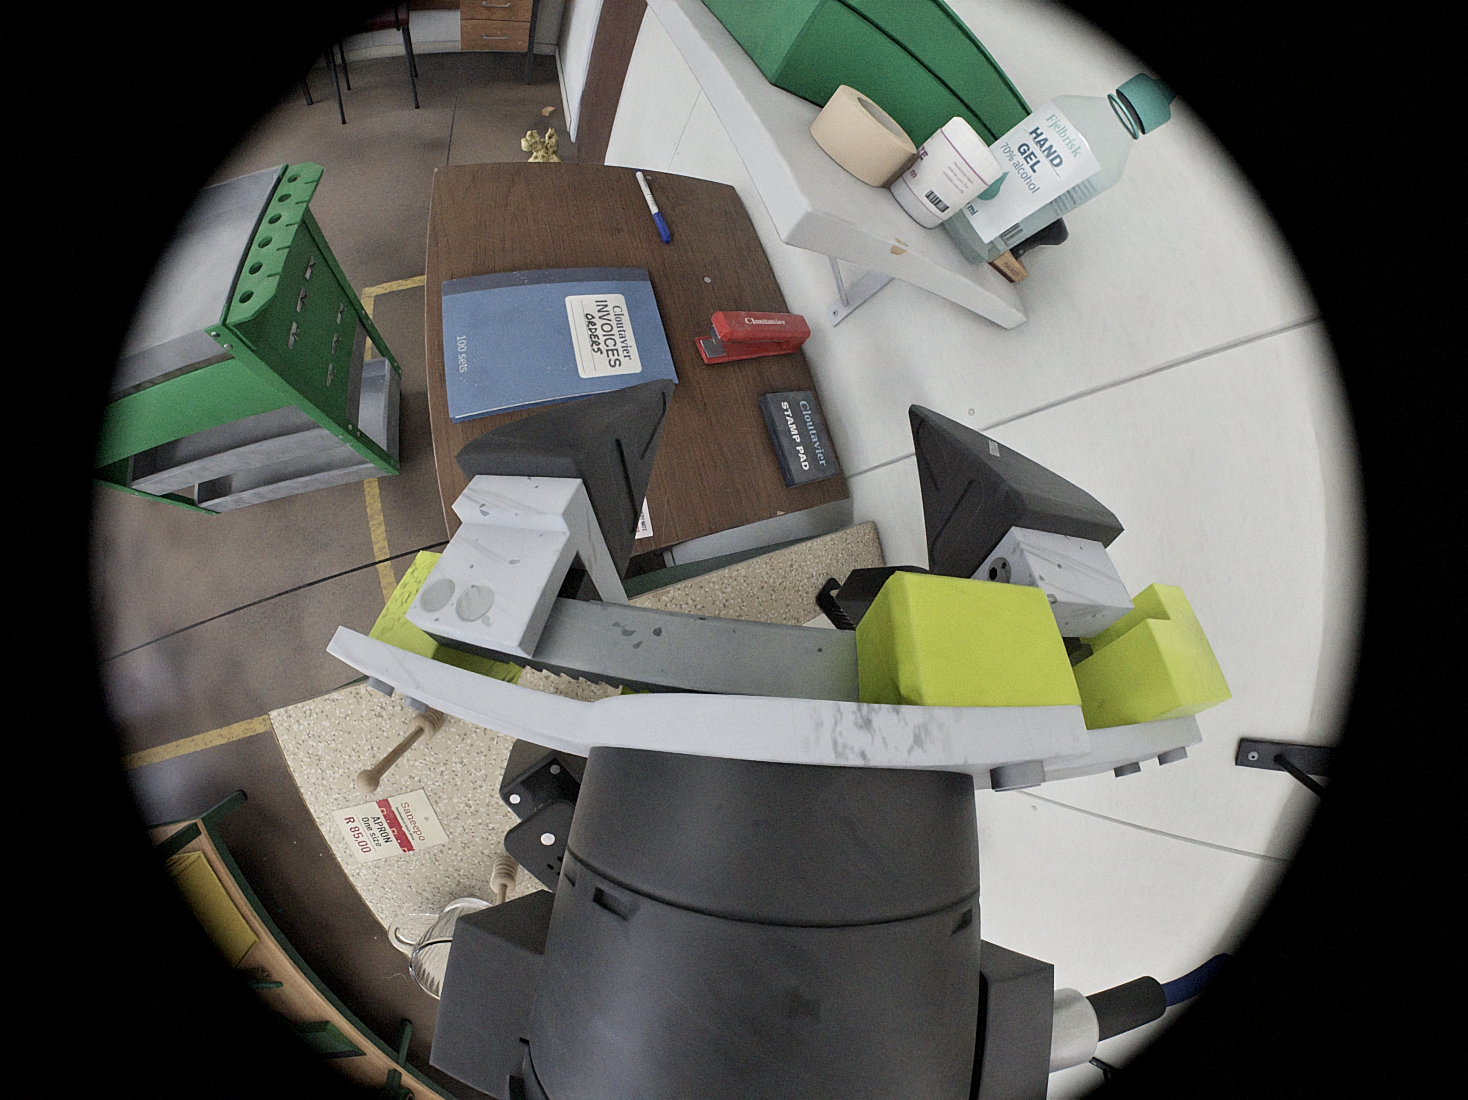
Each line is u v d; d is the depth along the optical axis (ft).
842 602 1.048
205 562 1.704
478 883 0.657
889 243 0.390
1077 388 0.629
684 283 1.161
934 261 0.439
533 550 0.165
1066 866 0.782
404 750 0.506
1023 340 0.705
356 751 0.581
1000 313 0.627
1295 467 0.236
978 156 0.295
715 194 1.277
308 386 1.261
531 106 3.421
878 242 0.386
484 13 1.775
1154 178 0.271
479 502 0.168
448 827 0.655
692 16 0.297
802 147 0.335
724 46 0.314
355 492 2.607
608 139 2.639
